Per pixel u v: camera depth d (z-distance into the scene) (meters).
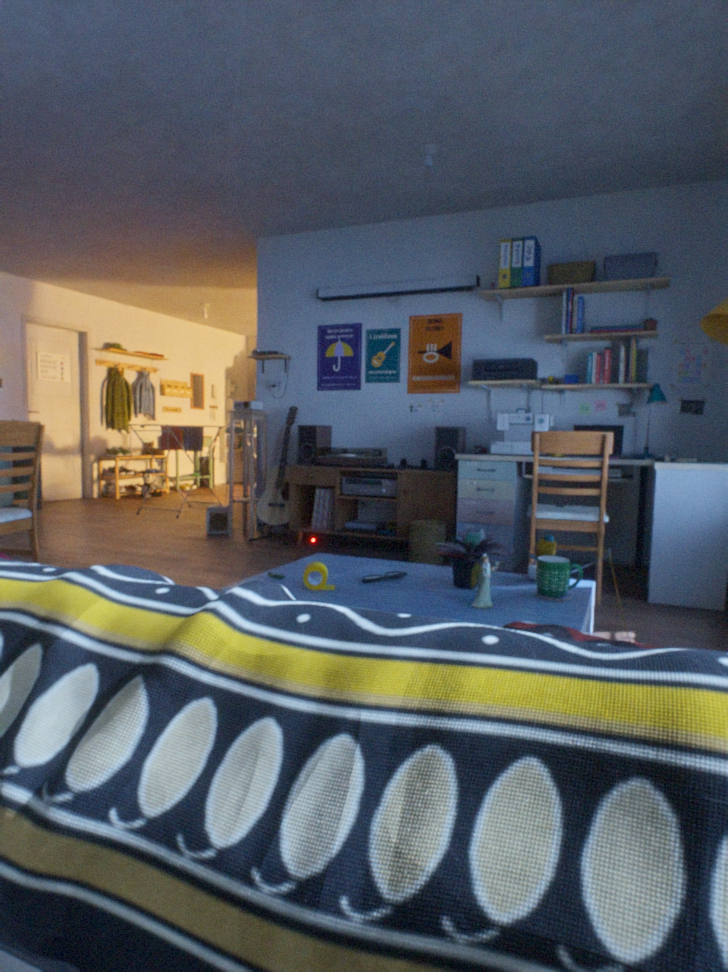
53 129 3.398
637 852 0.210
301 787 0.259
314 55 2.691
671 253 4.027
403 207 4.477
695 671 0.248
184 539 4.976
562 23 2.451
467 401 4.638
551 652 0.279
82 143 3.559
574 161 3.678
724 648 2.597
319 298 5.007
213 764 0.278
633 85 2.873
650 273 3.893
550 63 2.716
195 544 4.765
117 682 0.321
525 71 2.780
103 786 0.278
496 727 0.252
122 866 0.260
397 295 4.724
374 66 2.764
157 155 3.699
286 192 4.236
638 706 0.240
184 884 0.247
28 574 0.407
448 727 0.258
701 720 0.228
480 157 3.649
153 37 2.586
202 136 3.451
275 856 0.243
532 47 2.607
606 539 4.322
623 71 2.765
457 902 0.216
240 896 0.238
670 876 0.203
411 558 4.075
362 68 2.781
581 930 0.201
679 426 4.087
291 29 2.519
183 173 3.952
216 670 0.311
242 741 0.282
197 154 3.677
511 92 2.952
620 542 4.287
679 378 4.064
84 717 0.312
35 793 0.286
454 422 4.690
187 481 9.458
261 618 0.336
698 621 2.978
